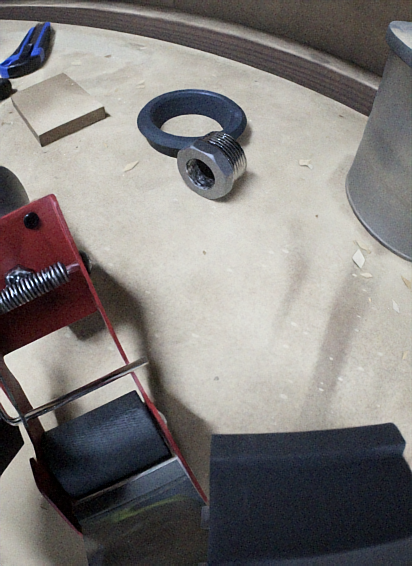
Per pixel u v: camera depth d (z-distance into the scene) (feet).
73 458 0.391
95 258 0.665
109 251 0.673
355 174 0.703
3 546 0.396
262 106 0.927
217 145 0.665
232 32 1.015
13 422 0.395
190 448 0.497
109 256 0.667
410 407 0.516
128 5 1.213
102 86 0.991
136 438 0.410
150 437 0.413
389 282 0.640
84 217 0.716
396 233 0.641
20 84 1.041
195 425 0.515
